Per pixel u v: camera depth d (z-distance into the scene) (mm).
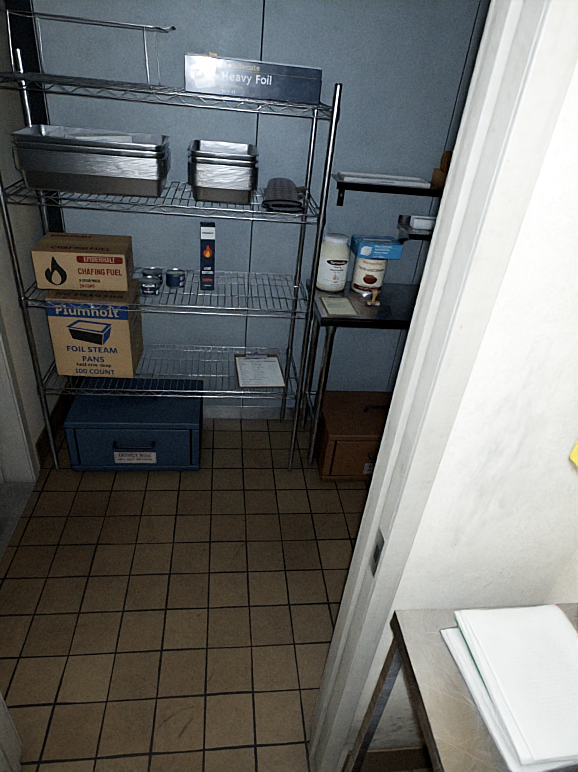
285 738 1570
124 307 2128
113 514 2267
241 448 2741
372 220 2411
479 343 705
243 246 2415
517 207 604
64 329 2164
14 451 2276
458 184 650
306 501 2448
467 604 1083
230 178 1858
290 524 2314
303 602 1979
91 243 2117
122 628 1822
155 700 1628
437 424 779
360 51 2030
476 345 706
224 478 2530
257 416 2974
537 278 672
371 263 2319
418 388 800
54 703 1594
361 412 2599
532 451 850
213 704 1634
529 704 759
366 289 2388
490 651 824
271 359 2588
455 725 766
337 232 2425
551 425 821
